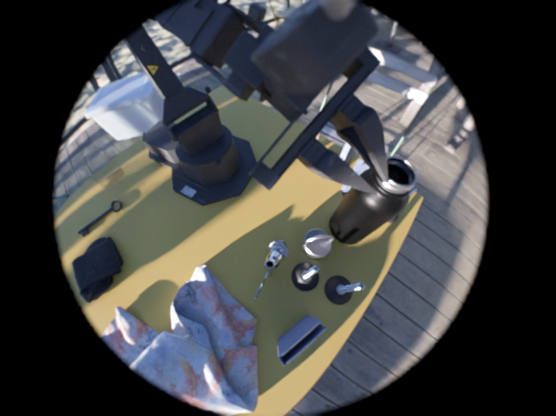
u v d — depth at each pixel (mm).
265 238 375
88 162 1466
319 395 756
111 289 329
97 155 1499
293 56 64
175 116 315
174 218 398
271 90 138
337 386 772
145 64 278
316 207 404
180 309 310
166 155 440
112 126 1366
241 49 125
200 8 132
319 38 60
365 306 313
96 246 336
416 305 928
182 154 374
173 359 254
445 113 1693
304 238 345
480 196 1230
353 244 365
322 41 61
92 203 420
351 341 869
